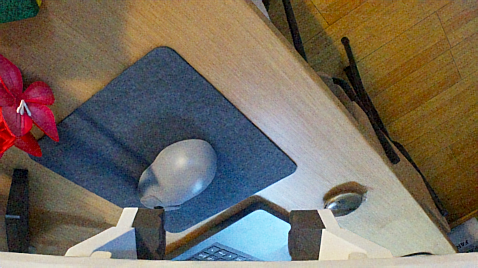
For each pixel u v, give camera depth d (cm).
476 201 229.0
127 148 39.2
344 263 10.5
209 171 39.3
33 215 45.4
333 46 129.0
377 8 120.5
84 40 30.3
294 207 52.4
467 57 140.9
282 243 56.5
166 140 39.3
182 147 38.9
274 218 51.1
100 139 37.8
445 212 80.4
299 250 14.4
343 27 124.1
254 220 50.7
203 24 31.0
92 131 36.9
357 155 46.4
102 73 32.8
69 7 28.0
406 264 10.3
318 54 130.6
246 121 39.1
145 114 36.4
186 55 32.9
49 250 51.5
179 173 38.4
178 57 32.6
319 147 44.2
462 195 219.4
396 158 62.6
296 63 35.3
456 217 239.6
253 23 31.7
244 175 45.2
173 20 30.4
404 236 65.3
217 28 31.5
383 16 122.9
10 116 27.0
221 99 36.6
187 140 39.5
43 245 50.4
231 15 30.8
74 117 35.3
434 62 140.5
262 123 40.1
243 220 50.3
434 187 206.3
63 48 30.4
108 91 33.9
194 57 33.2
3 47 29.3
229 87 36.1
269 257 59.1
